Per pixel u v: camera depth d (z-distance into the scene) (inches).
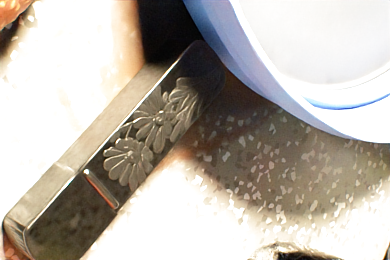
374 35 10.35
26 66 7.24
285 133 9.79
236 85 9.03
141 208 8.49
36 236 7.02
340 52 9.97
